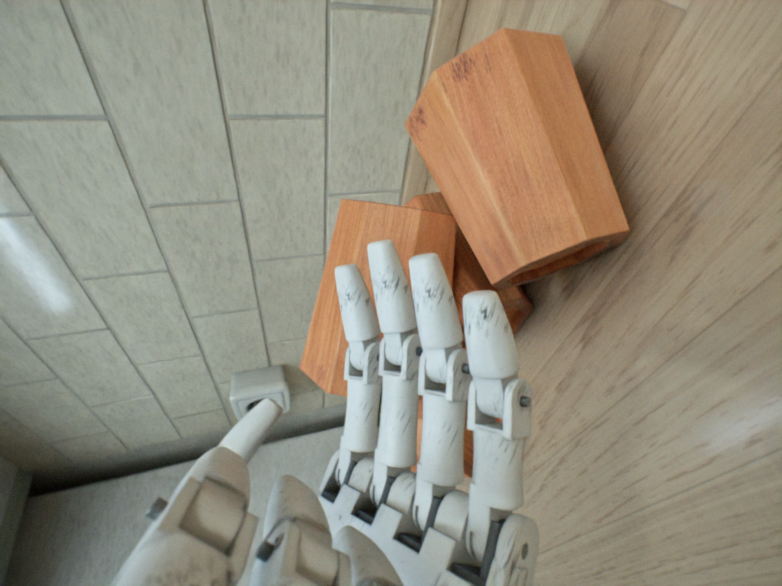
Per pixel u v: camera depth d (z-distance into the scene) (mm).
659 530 182
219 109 288
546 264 204
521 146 158
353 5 265
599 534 219
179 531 56
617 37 171
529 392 114
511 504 105
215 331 466
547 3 207
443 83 169
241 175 331
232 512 66
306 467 664
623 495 199
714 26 135
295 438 694
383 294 139
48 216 310
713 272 146
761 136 127
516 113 159
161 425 585
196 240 365
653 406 176
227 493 73
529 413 114
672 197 157
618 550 207
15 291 351
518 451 109
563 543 251
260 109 296
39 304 368
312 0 256
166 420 579
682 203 153
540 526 273
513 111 159
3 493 527
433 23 285
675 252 158
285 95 294
